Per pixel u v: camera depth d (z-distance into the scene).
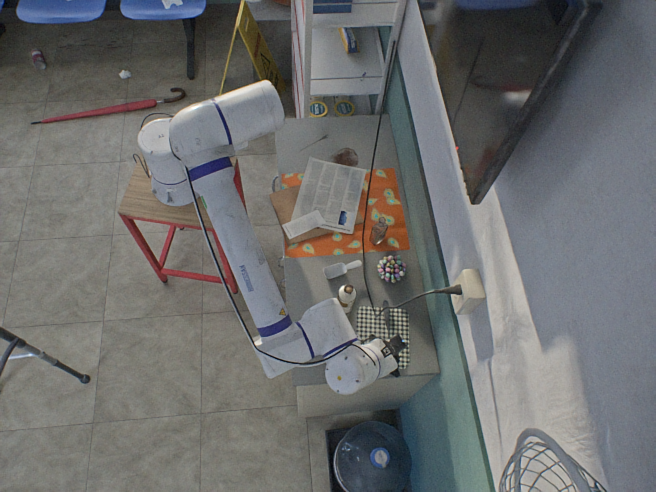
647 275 0.629
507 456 1.081
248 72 3.111
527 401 0.973
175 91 3.007
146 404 2.208
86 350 2.305
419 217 1.640
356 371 1.192
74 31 3.214
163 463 2.105
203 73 3.094
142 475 2.082
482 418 1.210
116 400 2.211
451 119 1.028
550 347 0.875
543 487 0.932
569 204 0.789
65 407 2.190
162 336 2.347
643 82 0.615
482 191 0.915
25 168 2.735
